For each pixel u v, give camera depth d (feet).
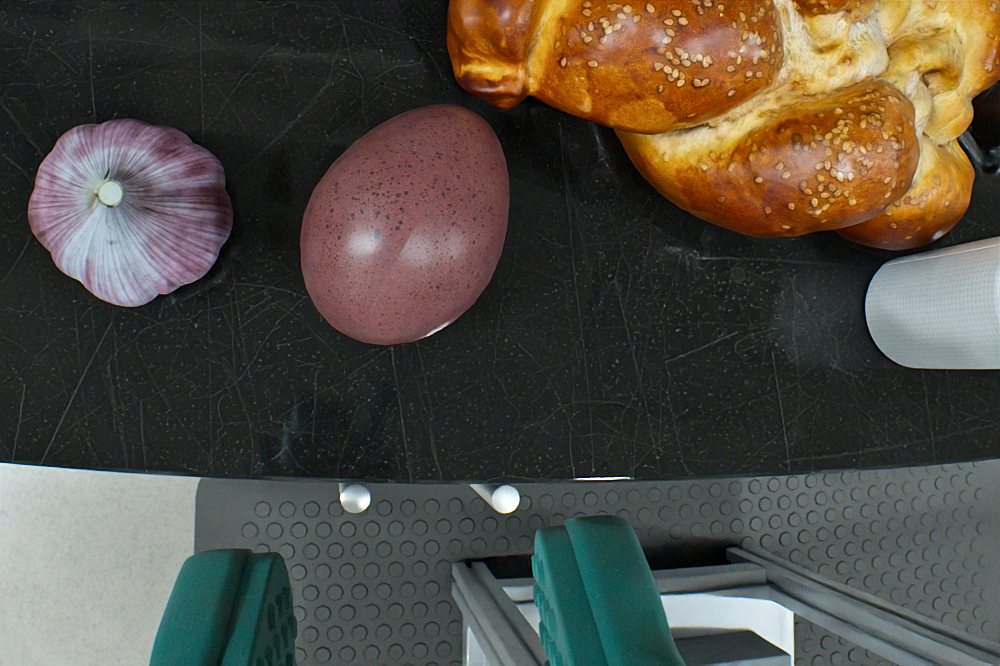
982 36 1.030
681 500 3.785
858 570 3.879
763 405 1.004
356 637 3.284
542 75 0.907
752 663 2.865
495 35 0.884
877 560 3.915
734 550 3.642
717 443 0.977
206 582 0.278
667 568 3.680
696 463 0.964
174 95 0.936
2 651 2.937
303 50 0.988
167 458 0.829
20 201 0.862
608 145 1.050
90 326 0.846
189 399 0.852
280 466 0.855
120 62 0.931
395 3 1.033
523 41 0.886
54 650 2.993
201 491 3.322
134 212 0.759
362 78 0.997
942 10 1.040
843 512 3.948
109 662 3.036
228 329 0.882
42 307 0.839
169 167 0.801
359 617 3.316
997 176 1.184
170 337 0.864
